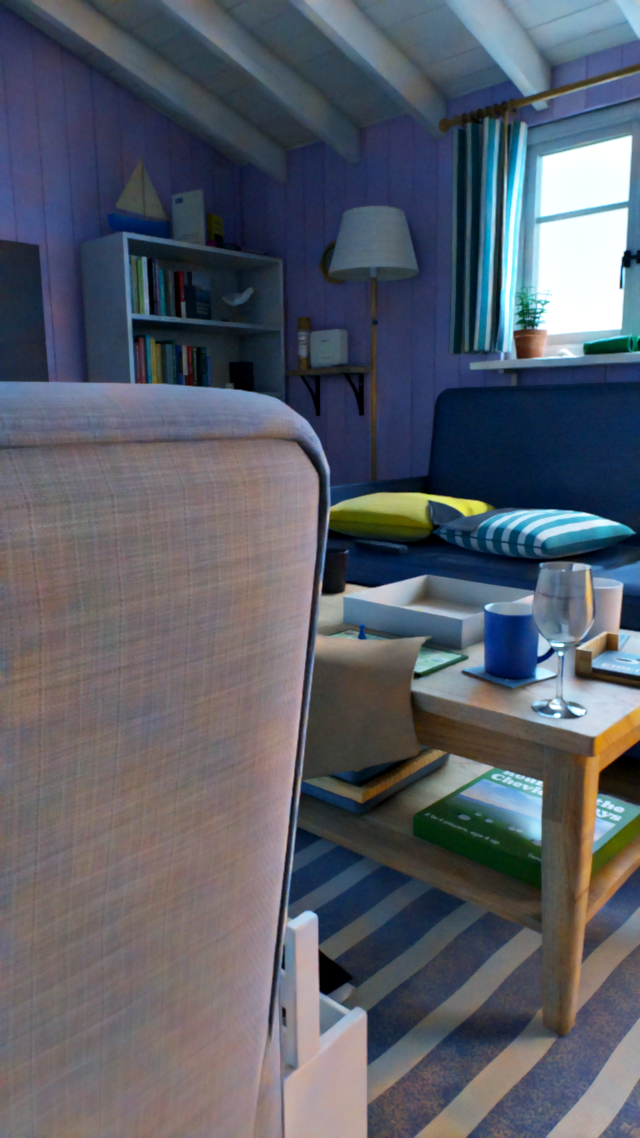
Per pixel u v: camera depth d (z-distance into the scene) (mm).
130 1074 393
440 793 1494
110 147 3184
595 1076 1044
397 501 2449
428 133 2977
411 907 1404
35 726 294
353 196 3250
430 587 1693
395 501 2454
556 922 1085
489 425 2783
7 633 275
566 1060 1071
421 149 3007
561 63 2611
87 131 3108
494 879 1219
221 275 3616
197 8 2585
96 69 3103
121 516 304
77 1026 360
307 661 429
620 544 2396
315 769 1220
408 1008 1167
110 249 2999
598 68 2536
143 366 3113
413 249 2972
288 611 386
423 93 2812
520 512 2190
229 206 3635
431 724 1189
